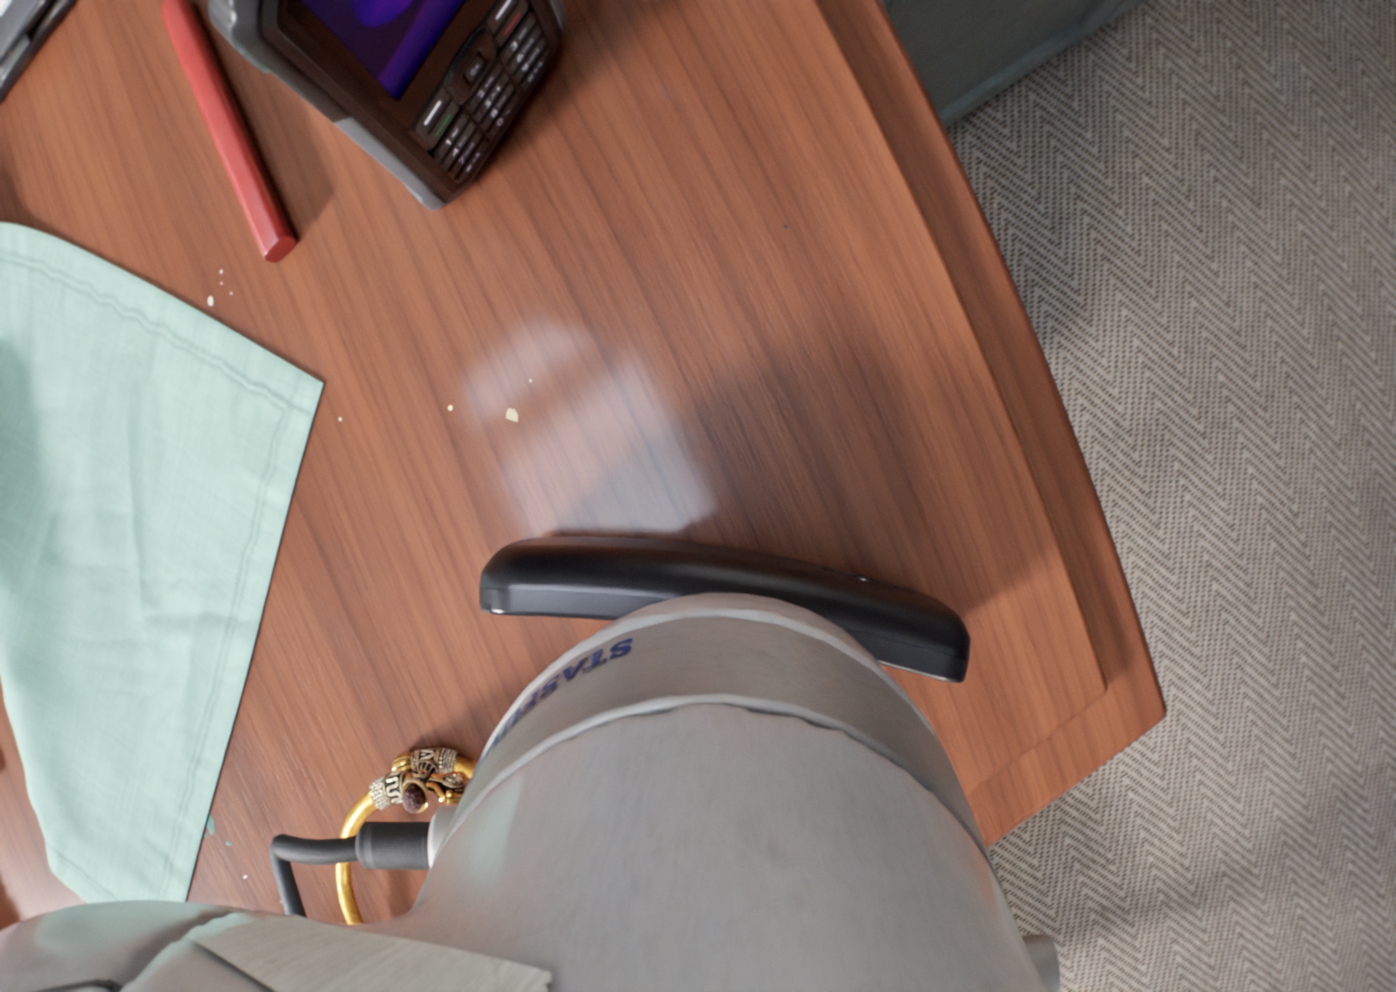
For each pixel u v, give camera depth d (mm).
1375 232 806
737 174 231
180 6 238
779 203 231
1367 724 909
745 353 240
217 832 296
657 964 52
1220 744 956
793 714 80
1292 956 977
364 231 252
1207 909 991
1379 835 926
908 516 239
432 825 138
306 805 287
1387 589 877
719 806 65
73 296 271
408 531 265
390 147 190
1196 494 914
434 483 261
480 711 271
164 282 265
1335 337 843
